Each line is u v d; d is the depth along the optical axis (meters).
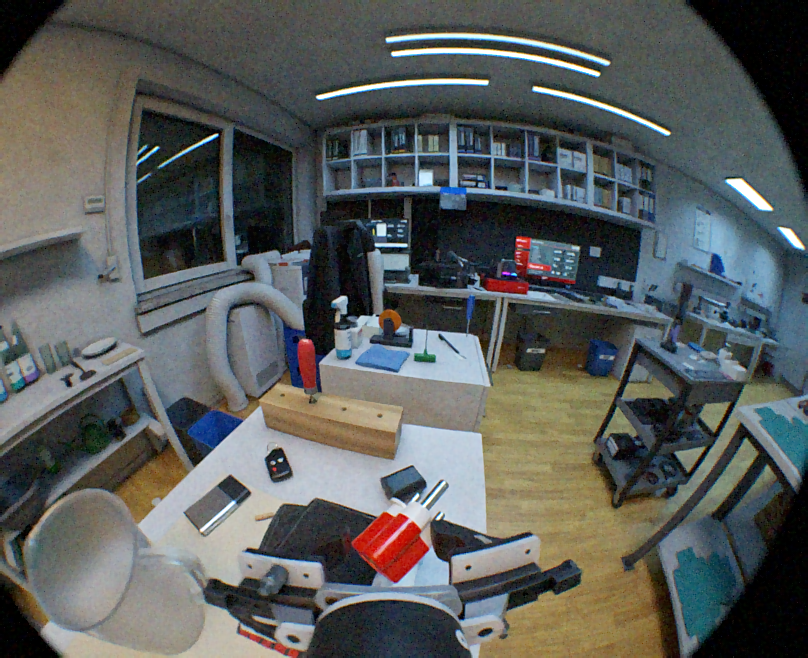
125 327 0.985
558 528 0.770
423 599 0.055
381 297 1.971
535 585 0.061
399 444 0.450
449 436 0.465
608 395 1.657
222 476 0.346
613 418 1.381
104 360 0.681
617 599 0.329
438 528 0.129
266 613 0.063
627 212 1.667
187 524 0.246
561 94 1.160
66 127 0.339
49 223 0.455
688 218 1.458
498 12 0.585
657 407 0.764
